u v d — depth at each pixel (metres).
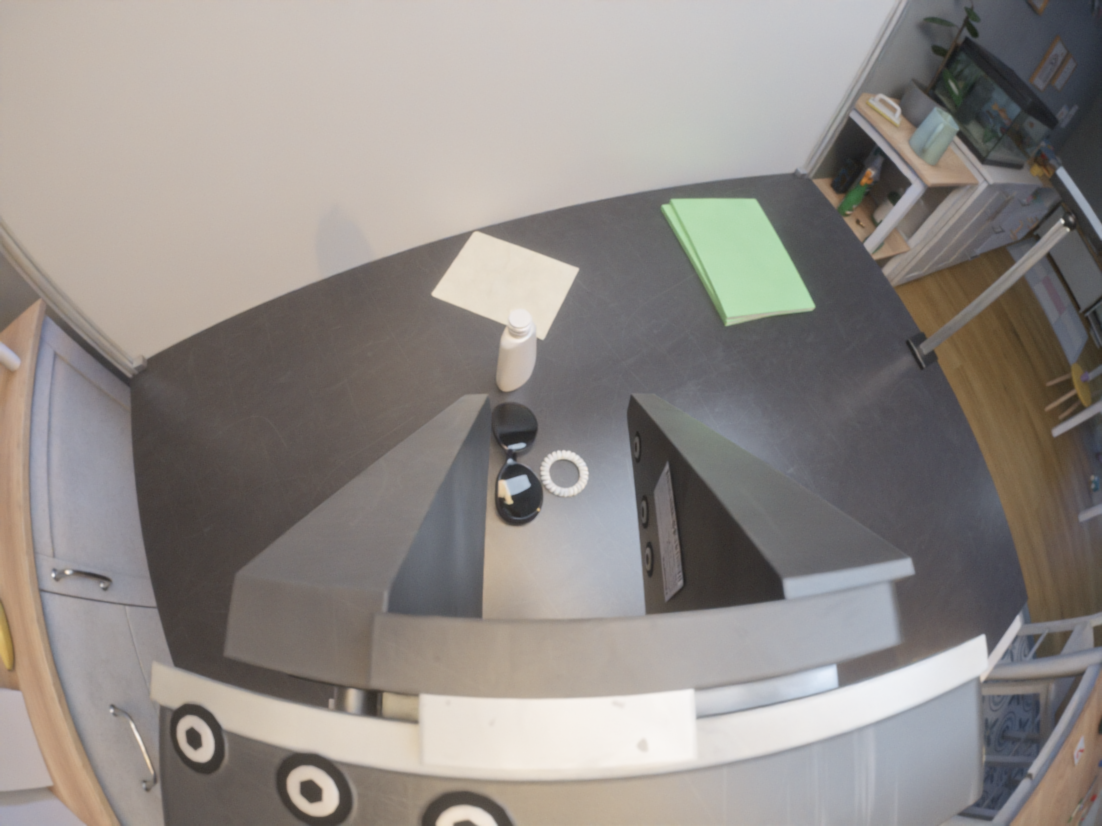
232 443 0.532
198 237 0.449
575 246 0.694
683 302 0.677
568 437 0.585
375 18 0.329
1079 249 1.979
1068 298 2.190
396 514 0.061
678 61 0.513
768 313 0.673
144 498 0.485
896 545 0.573
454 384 0.594
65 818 0.158
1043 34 0.701
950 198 1.127
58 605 0.373
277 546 0.051
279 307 0.609
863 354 0.688
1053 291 2.139
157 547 0.466
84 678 0.358
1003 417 1.582
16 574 0.313
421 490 0.069
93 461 0.602
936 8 0.718
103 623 0.469
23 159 0.190
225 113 0.336
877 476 0.610
